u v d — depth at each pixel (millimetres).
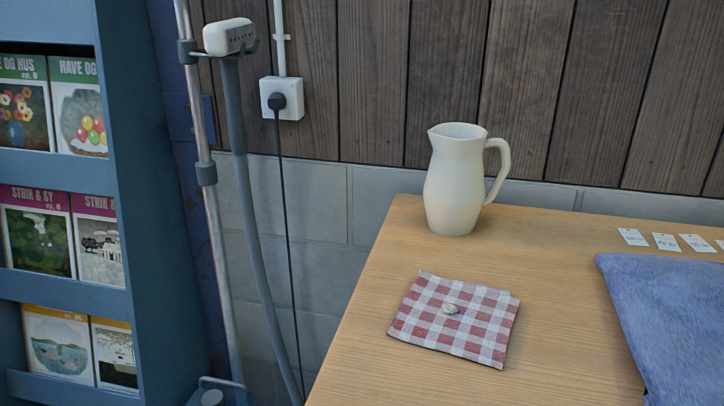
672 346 610
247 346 1456
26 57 1113
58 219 1232
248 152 1173
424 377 595
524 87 946
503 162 890
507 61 933
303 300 1324
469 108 991
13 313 1361
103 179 1070
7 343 1353
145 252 1141
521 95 954
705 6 821
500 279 780
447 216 874
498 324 670
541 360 622
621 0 847
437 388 580
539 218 966
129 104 1034
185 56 854
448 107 1000
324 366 610
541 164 1005
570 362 619
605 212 1018
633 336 630
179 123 1159
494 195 916
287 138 1117
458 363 617
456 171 840
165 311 1246
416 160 1068
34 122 1150
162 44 1084
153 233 1162
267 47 1035
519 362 619
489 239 892
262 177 1180
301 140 1111
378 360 620
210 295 1393
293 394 1216
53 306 1225
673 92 889
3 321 1334
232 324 1135
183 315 1330
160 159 1157
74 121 1129
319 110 1069
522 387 583
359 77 1016
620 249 864
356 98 1038
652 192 984
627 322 656
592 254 848
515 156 1010
